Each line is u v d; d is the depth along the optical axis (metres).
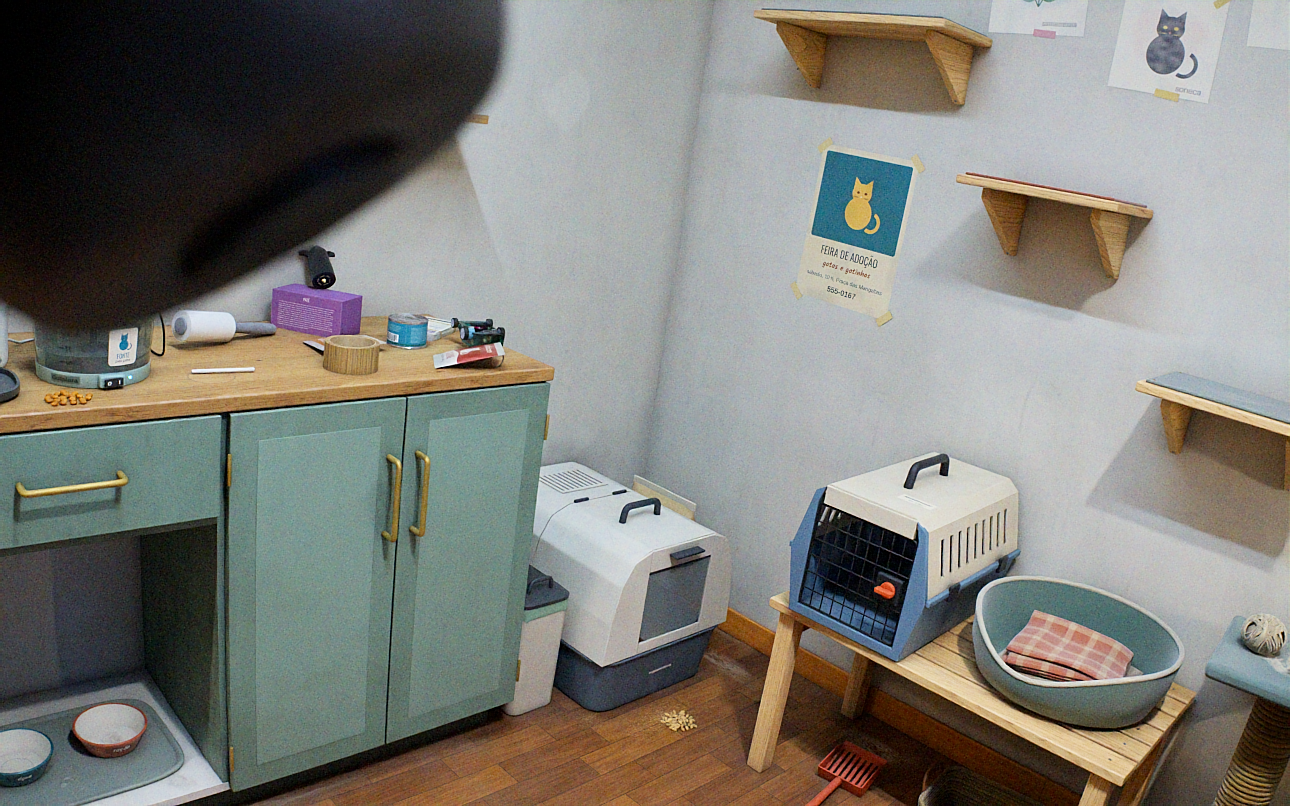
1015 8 1.886
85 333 0.065
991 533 1.858
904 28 1.893
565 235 2.328
